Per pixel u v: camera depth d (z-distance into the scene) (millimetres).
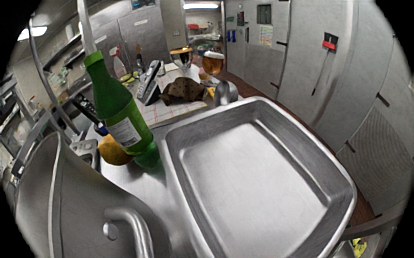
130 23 1007
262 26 1341
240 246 120
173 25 1828
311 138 170
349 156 782
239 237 130
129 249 55
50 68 751
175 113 352
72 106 1354
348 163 798
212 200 177
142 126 167
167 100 400
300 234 109
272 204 159
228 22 2053
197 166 224
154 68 381
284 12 856
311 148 172
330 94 944
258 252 107
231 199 176
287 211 144
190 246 127
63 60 940
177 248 124
